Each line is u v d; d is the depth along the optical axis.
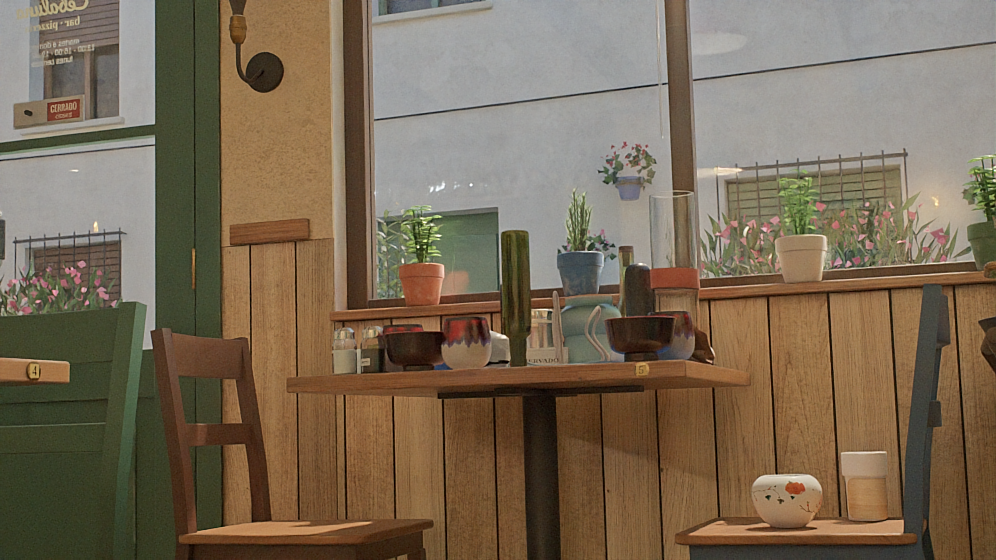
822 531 2.142
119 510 1.951
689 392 2.761
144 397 3.210
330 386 2.223
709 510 2.724
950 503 2.569
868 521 2.318
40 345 2.096
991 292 2.580
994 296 2.577
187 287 3.195
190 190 3.217
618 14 8.774
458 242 9.209
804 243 2.672
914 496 2.069
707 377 2.201
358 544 2.351
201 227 3.183
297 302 3.091
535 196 8.852
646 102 8.653
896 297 2.639
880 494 2.323
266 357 3.105
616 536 2.785
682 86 2.904
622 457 2.796
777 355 2.707
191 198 3.214
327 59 3.123
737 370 2.528
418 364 2.233
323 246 3.081
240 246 3.156
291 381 2.249
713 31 8.546
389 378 2.188
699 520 2.729
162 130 3.260
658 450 2.773
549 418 2.433
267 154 3.154
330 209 3.084
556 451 2.440
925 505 2.356
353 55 3.179
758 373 2.717
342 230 3.127
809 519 2.213
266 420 3.089
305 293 3.085
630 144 8.663
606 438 2.811
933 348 2.078
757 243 4.966
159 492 3.168
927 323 2.084
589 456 2.820
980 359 2.575
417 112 9.203
